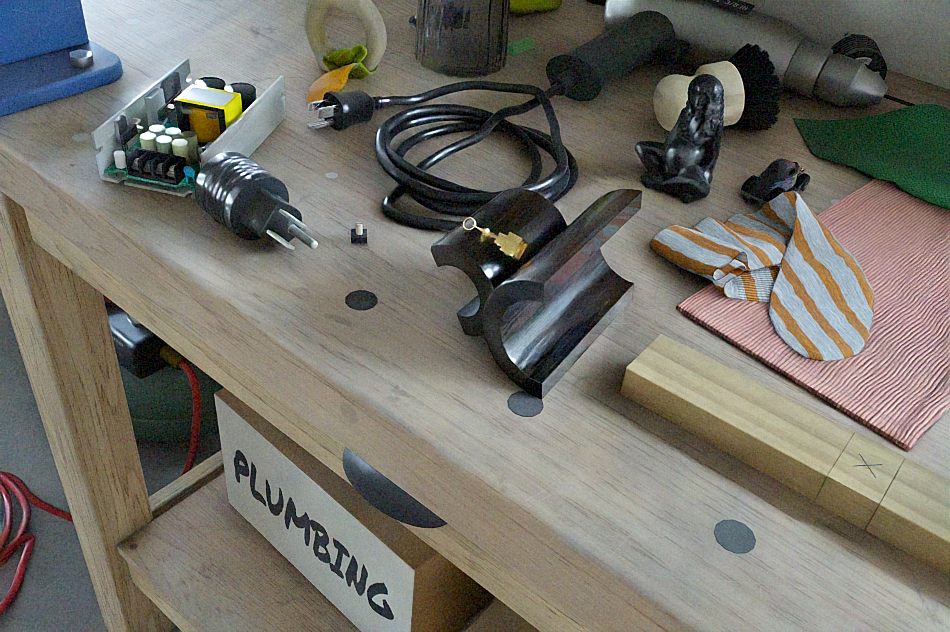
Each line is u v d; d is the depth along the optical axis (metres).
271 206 0.527
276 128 0.669
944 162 0.698
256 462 1.055
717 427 0.444
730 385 0.459
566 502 0.416
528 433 0.448
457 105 0.675
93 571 1.190
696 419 0.450
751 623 0.374
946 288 0.572
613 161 0.673
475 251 0.471
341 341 0.490
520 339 0.473
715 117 0.615
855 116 0.768
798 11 0.903
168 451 1.561
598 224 0.471
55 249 0.796
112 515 1.092
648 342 0.511
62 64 0.689
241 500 1.144
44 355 0.915
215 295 0.515
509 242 0.472
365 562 0.962
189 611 1.057
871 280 0.572
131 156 0.585
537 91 0.698
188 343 0.703
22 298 0.879
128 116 0.608
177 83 0.655
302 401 0.503
